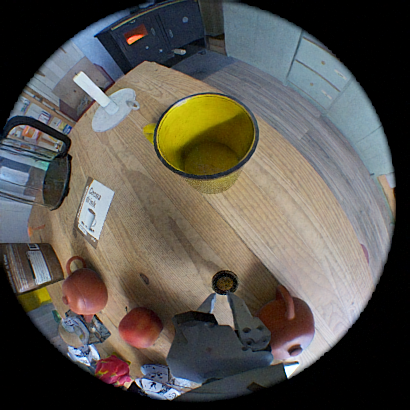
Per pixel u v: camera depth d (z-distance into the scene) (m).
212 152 0.183
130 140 0.221
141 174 0.206
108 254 0.201
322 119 0.806
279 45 0.553
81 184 0.236
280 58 0.668
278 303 0.121
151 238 0.189
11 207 1.018
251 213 0.168
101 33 0.447
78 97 1.078
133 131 0.223
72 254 0.222
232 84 1.014
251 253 0.161
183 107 0.113
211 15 0.840
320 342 0.100
